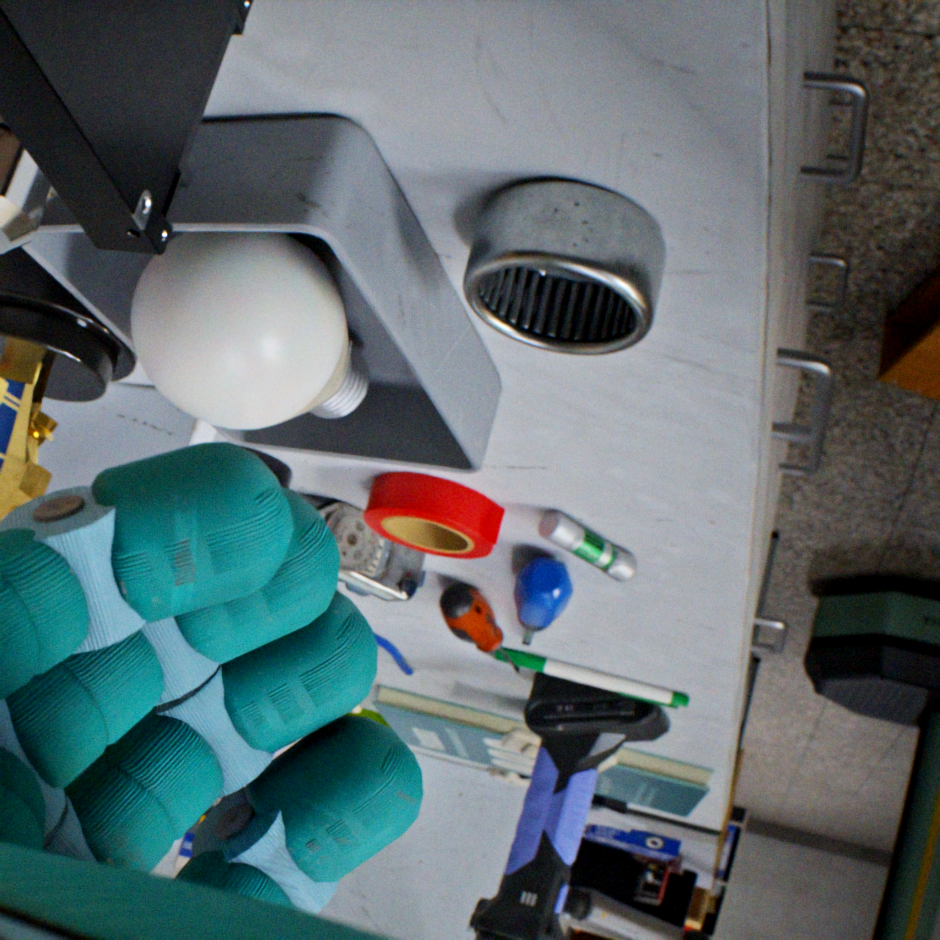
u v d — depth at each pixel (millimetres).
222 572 116
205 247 320
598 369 367
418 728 1114
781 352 596
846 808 5539
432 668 918
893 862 2672
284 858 151
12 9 173
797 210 733
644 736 776
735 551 473
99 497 116
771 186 250
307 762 153
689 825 2592
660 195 268
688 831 2565
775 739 4652
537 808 788
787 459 2280
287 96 283
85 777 144
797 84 579
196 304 318
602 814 1181
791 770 5121
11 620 108
